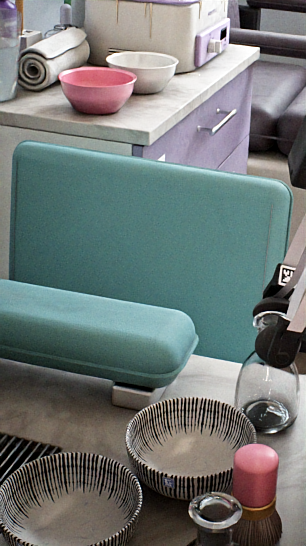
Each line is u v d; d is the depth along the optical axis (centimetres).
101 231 117.6
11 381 79.0
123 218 116.4
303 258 71.3
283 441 74.5
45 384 79.1
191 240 114.9
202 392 80.4
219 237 114.0
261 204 111.8
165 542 61.8
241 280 114.5
